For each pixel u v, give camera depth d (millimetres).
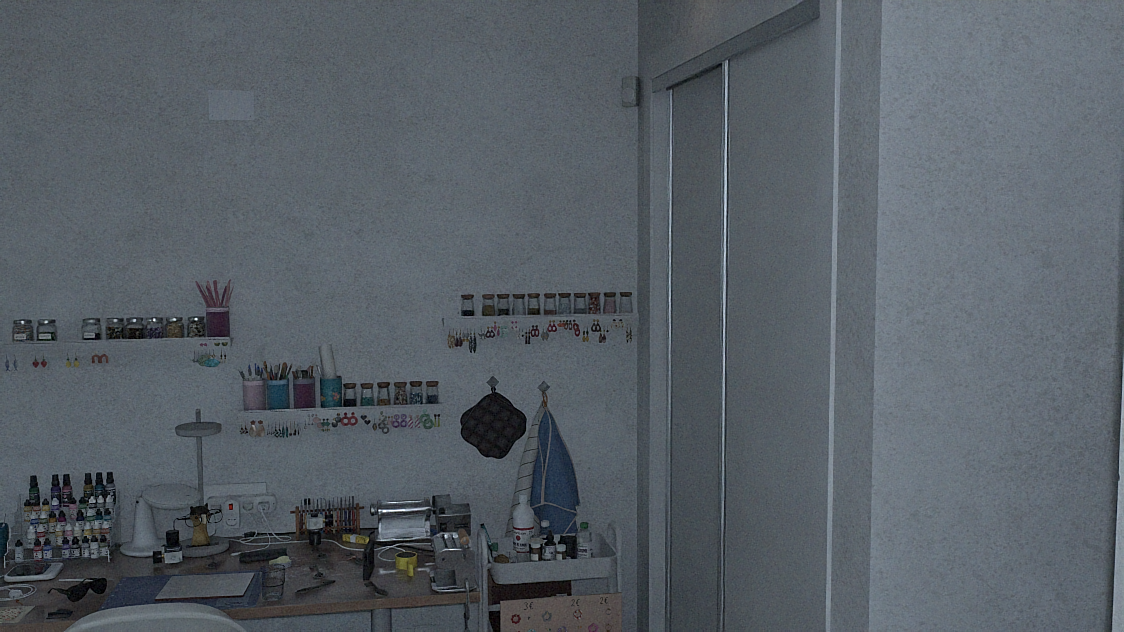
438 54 3703
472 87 3735
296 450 3722
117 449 3606
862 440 2185
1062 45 2149
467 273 3787
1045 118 2156
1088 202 2191
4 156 3461
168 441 3636
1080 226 2192
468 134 3746
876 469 2148
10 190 3473
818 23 2400
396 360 3764
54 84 3472
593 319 3785
